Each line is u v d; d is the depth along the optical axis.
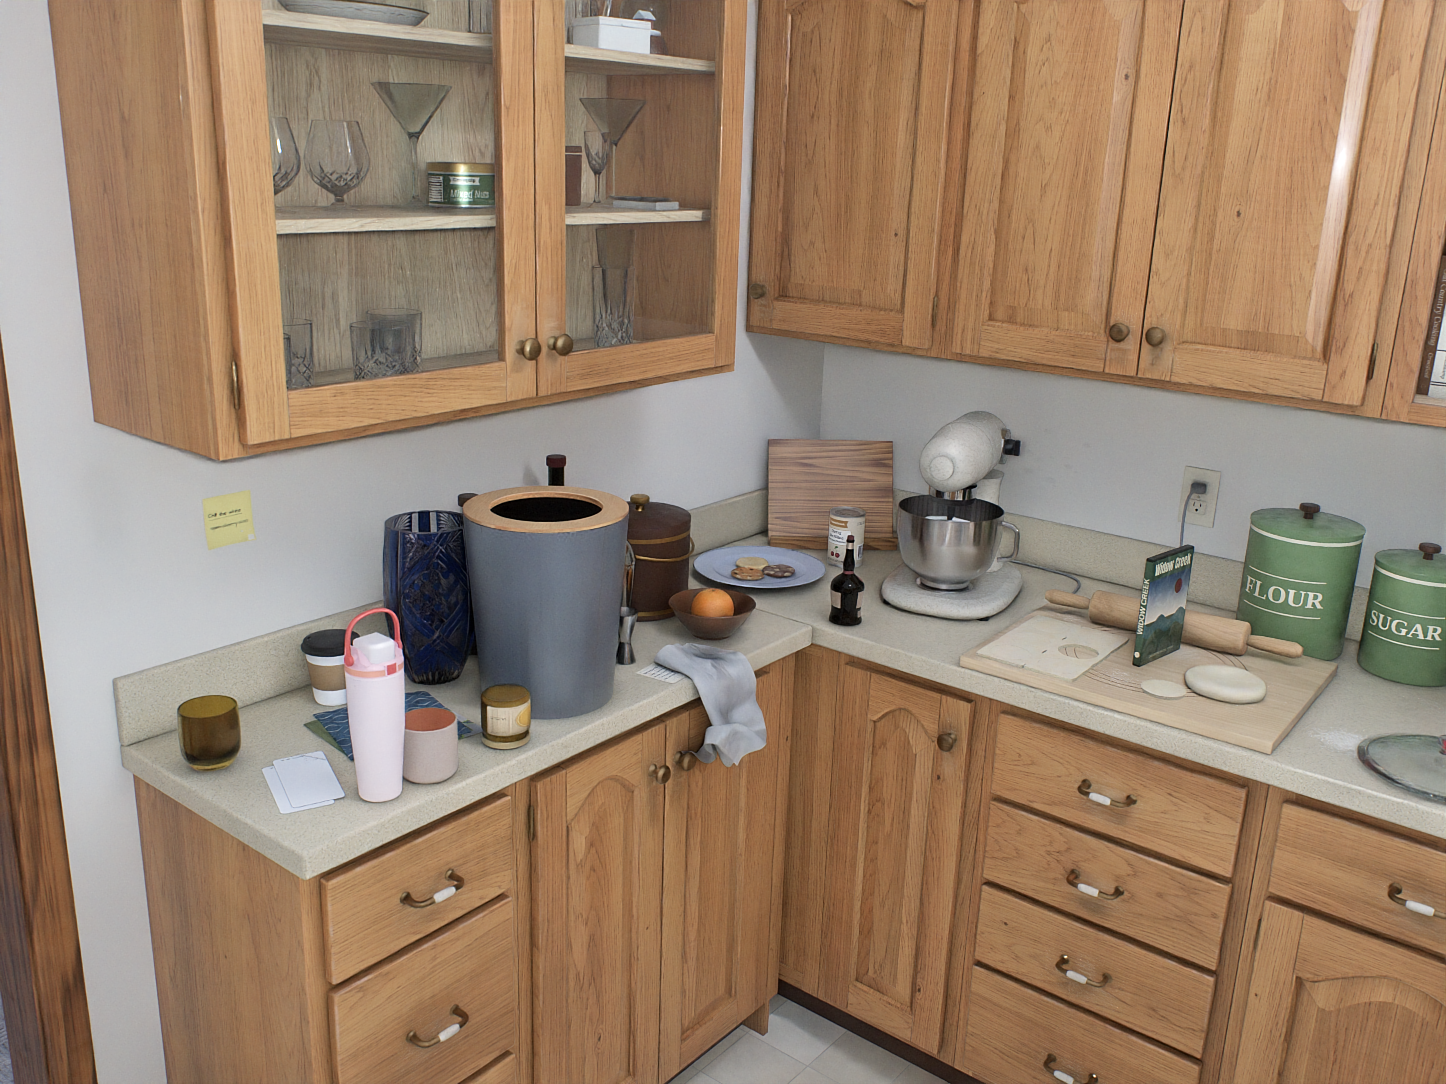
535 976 1.972
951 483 2.337
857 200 2.478
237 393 1.492
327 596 2.035
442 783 1.724
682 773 2.146
